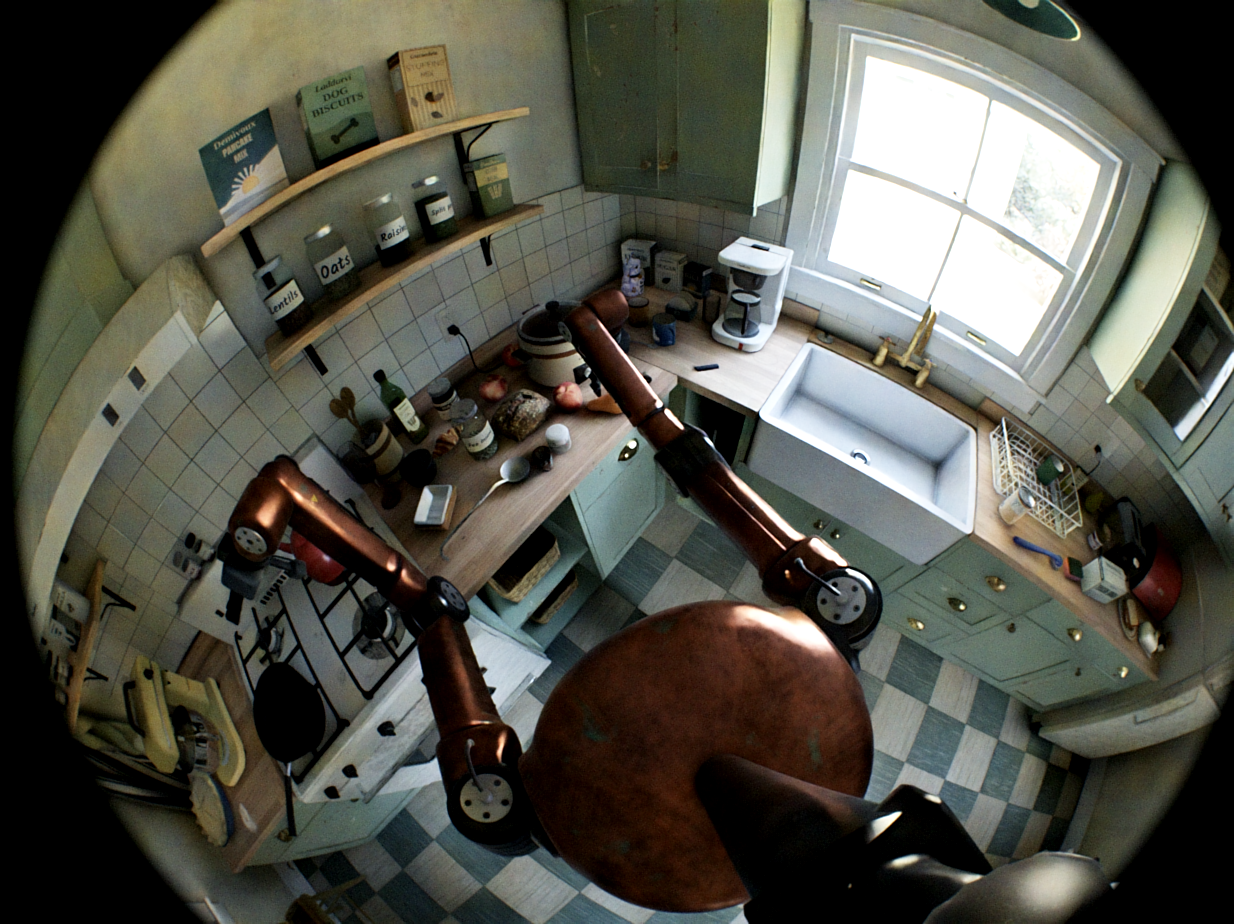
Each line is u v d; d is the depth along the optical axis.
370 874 0.686
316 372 0.720
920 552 0.943
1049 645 0.714
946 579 0.954
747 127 0.685
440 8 0.326
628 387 0.661
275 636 0.651
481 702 0.403
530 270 1.175
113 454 0.222
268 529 0.276
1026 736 0.894
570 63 0.723
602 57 0.673
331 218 0.549
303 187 0.347
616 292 0.670
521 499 0.885
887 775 1.019
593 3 0.500
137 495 0.307
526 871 0.863
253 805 0.307
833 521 1.164
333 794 0.463
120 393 0.126
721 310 1.384
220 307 0.408
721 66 0.573
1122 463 0.591
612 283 1.555
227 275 0.391
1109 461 0.644
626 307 0.684
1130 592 0.493
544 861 0.902
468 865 0.844
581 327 0.649
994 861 0.493
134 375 0.142
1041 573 0.650
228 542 0.288
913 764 1.019
